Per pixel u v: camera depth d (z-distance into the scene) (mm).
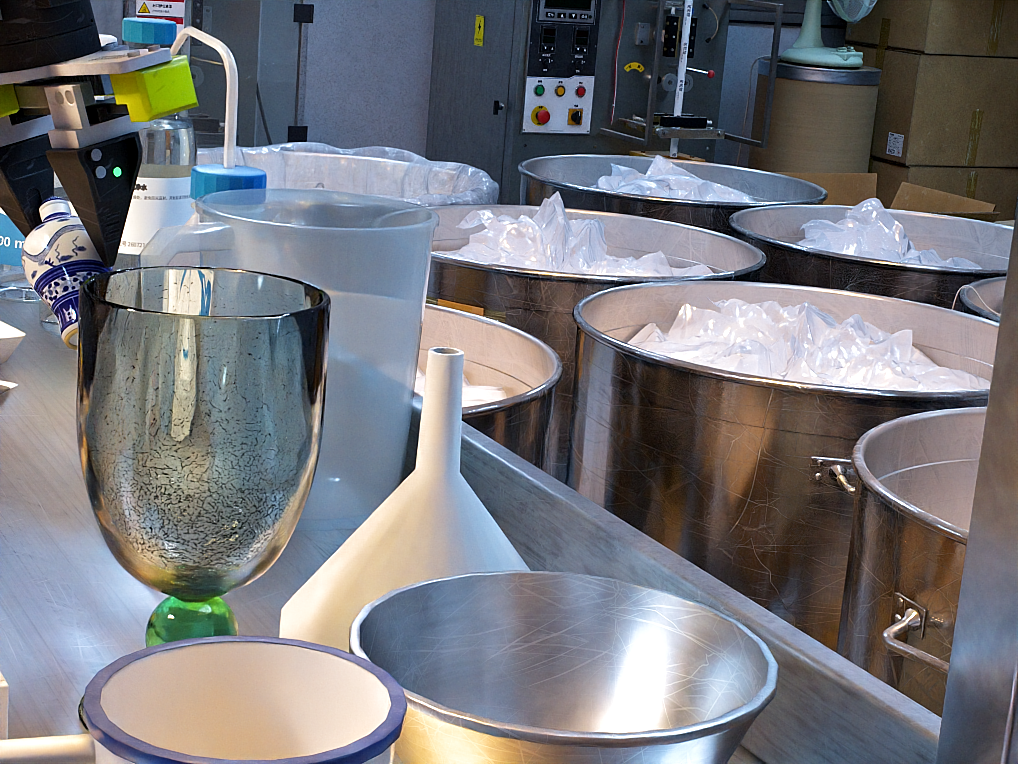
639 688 675
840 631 1946
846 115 6064
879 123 6584
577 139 5615
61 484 941
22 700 692
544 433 2145
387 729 492
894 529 1783
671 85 5597
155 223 1137
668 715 663
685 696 662
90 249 868
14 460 974
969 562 561
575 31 5503
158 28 1124
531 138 5542
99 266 870
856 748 638
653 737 558
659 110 5721
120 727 521
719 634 658
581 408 2459
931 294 3111
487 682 677
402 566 729
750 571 2275
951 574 1709
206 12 4656
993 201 6683
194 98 829
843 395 2196
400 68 6105
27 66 840
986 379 2677
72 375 1150
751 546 2268
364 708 532
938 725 612
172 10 4316
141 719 530
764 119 5587
